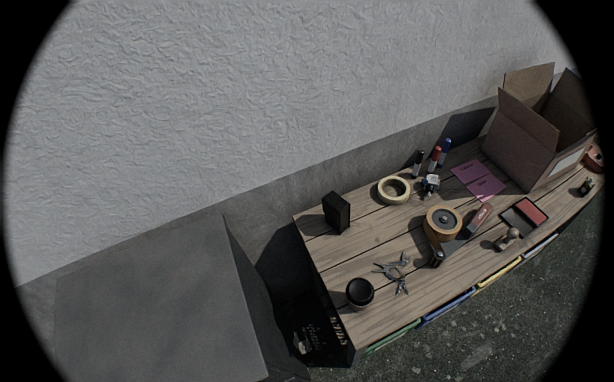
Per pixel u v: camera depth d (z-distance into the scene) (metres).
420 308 0.651
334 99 0.653
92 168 0.526
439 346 1.243
